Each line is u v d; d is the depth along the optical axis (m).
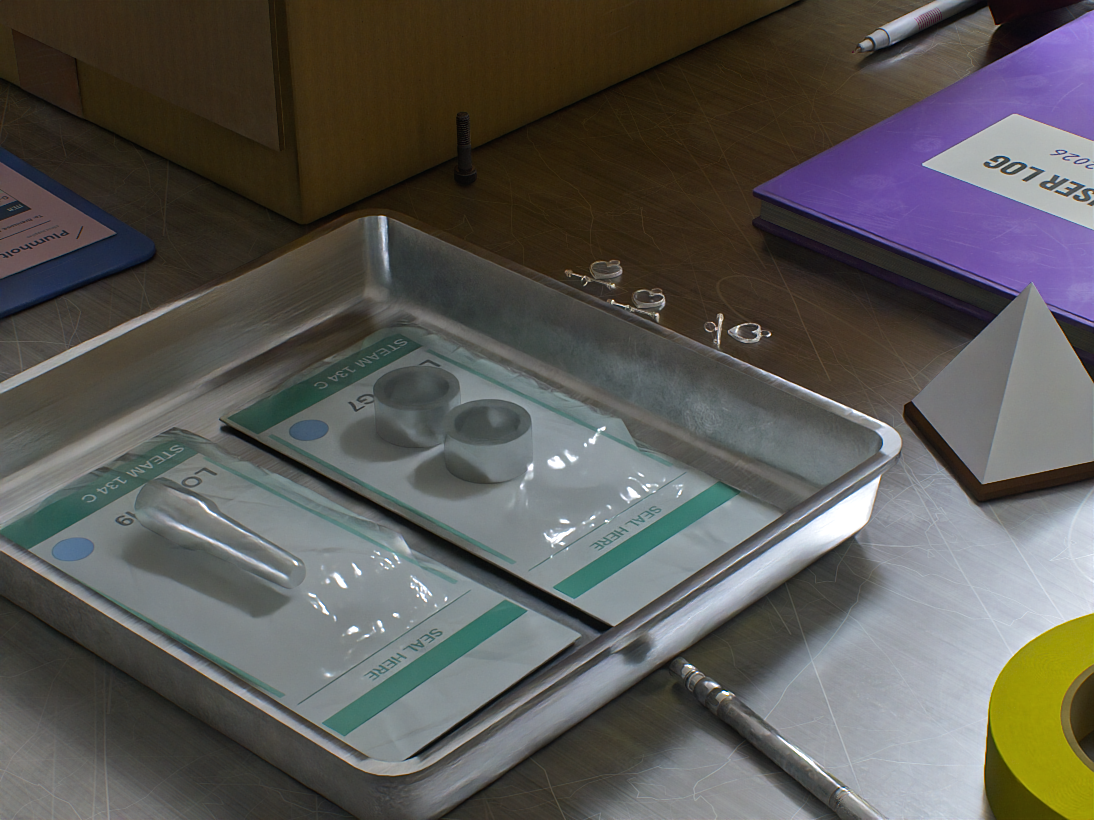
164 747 0.887
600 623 0.935
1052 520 0.981
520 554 0.965
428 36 1.190
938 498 0.995
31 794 0.869
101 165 1.235
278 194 1.183
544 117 1.264
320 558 0.966
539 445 1.024
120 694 0.911
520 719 0.856
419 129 1.207
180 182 1.219
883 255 1.130
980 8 1.353
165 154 1.235
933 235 1.124
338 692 0.902
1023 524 0.980
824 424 0.984
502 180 1.213
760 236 1.164
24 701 0.909
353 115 1.176
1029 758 0.833
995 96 1.231
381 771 0.818
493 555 0.963
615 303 1.114
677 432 1.032
